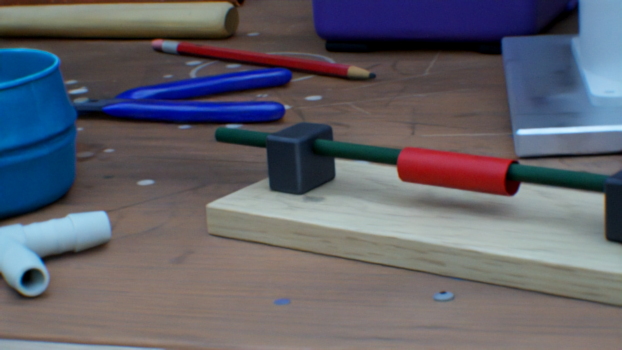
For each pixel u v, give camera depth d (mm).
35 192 617
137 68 877
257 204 575
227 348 478
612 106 671
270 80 802
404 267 532
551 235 519
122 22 949
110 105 757
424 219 545
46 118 617
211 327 493
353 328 484
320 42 912
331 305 505
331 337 478
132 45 942
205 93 793
